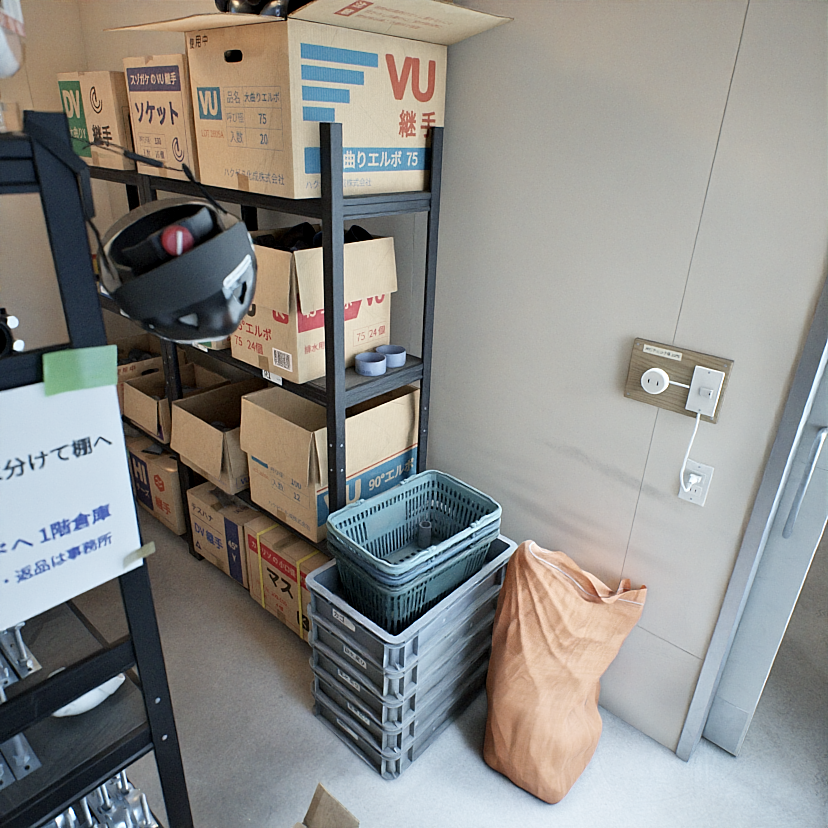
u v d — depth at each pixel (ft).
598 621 6.007
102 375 2.482
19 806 2.862
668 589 6.039
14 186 2.081
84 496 2.579
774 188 4.494
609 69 5.003
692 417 5.385
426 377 6.807
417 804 5.964
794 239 4.504
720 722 6.506
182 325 2.466
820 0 4.025
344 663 6.053
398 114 5.535
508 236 6.071
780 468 5.004
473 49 5.738
